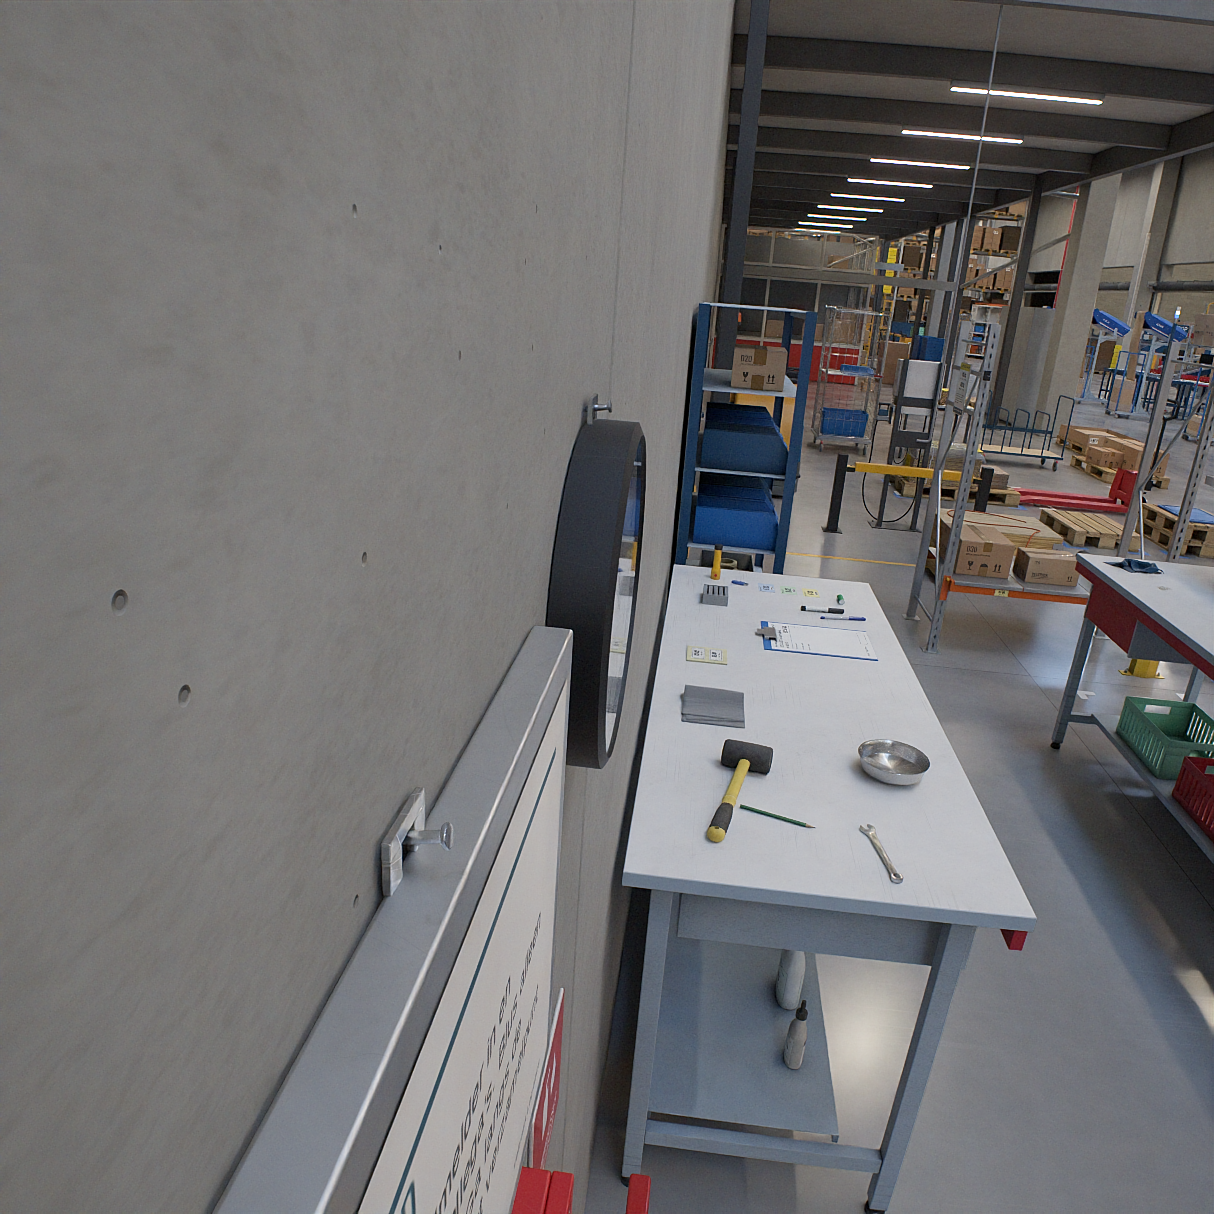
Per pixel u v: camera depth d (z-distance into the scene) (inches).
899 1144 67.70
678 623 102.18
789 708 82.89
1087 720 151.66
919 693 87.94
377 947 9.20
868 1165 69.15
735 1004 83.33
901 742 74.27
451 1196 11.22
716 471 129.18
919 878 59.18
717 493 148.94
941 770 73.42
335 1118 7.23
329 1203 6.57
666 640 97.00
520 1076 16.98
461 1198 11.95
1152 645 126.38
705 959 88.93
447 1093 10.38
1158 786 127.57
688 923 65.68
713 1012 82.21
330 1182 6.69
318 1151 6.92
